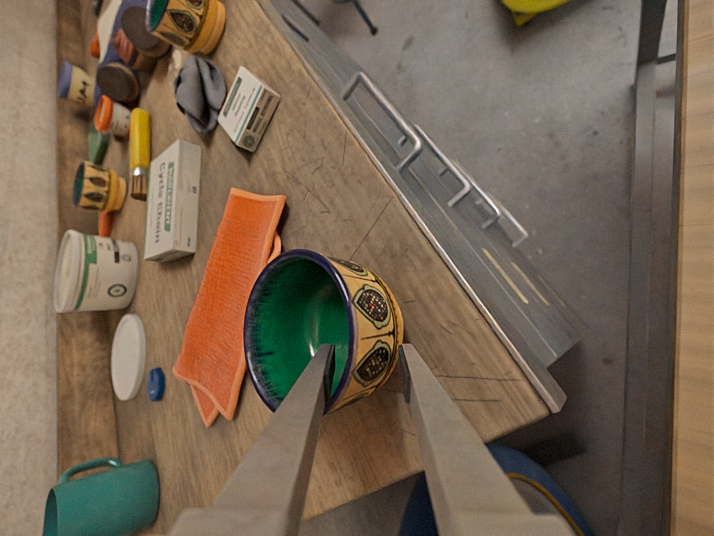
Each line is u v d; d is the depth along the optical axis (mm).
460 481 81
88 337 571
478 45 1130
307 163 272
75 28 1153
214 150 387
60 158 767
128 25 474
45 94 891
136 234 547
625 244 823
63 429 475
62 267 529
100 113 614
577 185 902
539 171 968
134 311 516
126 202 602
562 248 911
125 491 369
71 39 1095
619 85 863
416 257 197
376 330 154
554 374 895
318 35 831
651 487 752
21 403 479
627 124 844
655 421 758
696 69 158
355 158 237
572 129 923
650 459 757
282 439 98
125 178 622
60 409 487
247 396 296
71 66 802
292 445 95
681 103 163
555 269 917
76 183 609
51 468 458
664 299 768
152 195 431
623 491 682
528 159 990
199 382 333
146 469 398
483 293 188
